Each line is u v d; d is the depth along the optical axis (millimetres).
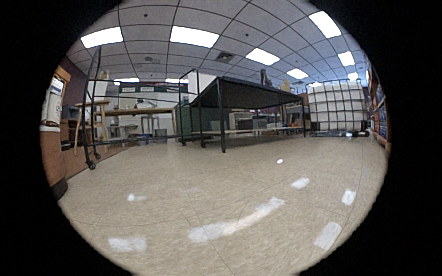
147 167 720
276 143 1452
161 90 3738
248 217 253
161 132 2468
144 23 1425
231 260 127
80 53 1287
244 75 4717
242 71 4329
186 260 126
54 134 215
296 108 2863
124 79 3799
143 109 2081
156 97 3673
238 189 410
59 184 190
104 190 355
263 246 151
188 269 103
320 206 223
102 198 294
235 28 1967
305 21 1255
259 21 1655
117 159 938
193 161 851
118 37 1553
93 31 868
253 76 4812
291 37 2017
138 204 306
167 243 168
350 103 1237
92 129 875
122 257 87
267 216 245
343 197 213
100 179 457
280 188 377
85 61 1753
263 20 1602
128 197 340
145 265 90
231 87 1295
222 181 491
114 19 909
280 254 118
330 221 152
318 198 262
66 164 586
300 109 2752
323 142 1175
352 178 287
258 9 1277
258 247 151
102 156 1059
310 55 2639
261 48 2735
